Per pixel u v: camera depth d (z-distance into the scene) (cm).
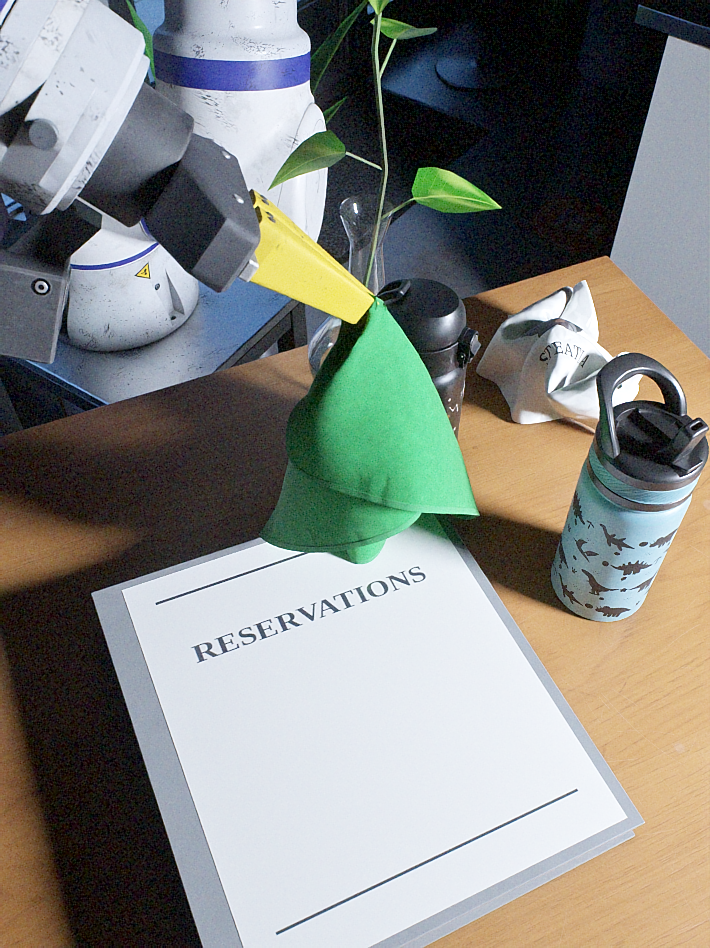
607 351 85.6
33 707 62.9
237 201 40.0
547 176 266.4
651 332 87.2
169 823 53.4
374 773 56.0
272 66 85.3
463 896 51.6
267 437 78.8
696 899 54.8
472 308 89.6
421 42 320.4
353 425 51.6
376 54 60.3
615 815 55.1
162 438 78.8
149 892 55.1
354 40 303.5
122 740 61.3
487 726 58.5
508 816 54.7
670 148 153.1
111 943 53.4
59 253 42.5
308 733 57.5
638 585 63.1
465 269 238.8
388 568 66.2
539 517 73.2
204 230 38.5
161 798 54.3
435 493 54.2
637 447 55.6
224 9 82.5
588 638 66.1
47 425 79.8
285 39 85.7
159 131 39.5
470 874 52.4
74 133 36.6
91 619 67.3
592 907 54.5
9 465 76.9
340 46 302.7
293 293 45.4
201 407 81.1
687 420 56.7
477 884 52.0
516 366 79.2
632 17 277.6
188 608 63.1
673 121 149.9
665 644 65.8
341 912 50.6
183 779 55.1
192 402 81.5
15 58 34.7
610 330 87.4
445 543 68.0
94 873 55.9
